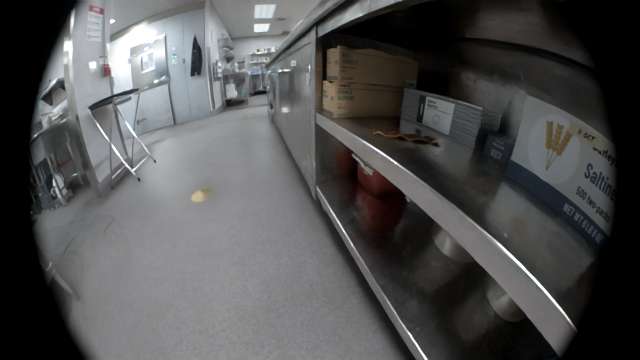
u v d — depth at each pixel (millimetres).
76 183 925
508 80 315
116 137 1141
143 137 2546
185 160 1524
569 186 114
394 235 527
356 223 577
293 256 721
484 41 375
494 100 384
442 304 314
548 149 156
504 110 358
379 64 499
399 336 421
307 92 663
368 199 688
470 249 161
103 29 525
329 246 772
